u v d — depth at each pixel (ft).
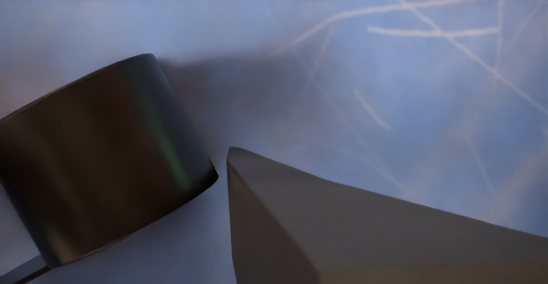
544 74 0.427
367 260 0.172
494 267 0.165
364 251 0.180
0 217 0.498
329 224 0.211
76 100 0.307
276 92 0.454
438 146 0.444
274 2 0.445
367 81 0.444
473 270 0.164
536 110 0.431
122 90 0.316
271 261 0.238
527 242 0.183
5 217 0.497
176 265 0.483
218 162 0.467
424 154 0.446
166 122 0.328
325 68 0.447
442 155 0.444
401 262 0.170
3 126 0.310
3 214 0.497
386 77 0.442
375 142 0.449
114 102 0.313
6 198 0.495
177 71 0.462
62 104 0.306
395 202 0.239
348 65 0.444
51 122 0.306
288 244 0.201
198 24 0.455
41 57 0.474
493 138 0.438
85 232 0.311
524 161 0.437
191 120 0.465
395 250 0.180
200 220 0.475
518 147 0.436
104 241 0.310
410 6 0.433
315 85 0.449
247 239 0.300
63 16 0.468
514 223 0.444
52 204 0.312
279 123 0.457
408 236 0.194
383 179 0.452
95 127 0.308
